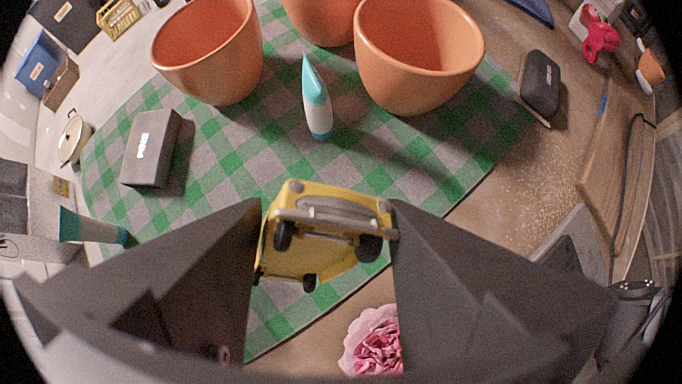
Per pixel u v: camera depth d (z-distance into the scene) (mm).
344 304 230
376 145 265
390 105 240
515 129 269
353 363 182
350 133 269
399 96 212
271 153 265
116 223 249
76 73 1281
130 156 244
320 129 239
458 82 185
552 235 230
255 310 226
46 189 779
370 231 80
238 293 72
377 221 85
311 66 177
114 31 1413
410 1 213
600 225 229
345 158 261
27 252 564
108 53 1344
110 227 218
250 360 215
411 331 65
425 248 61
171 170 265
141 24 1393
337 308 229
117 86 1229
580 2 360
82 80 1301
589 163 242
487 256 51
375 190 254
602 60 320
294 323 222
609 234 216
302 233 82
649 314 56
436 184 254
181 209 252
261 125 275
